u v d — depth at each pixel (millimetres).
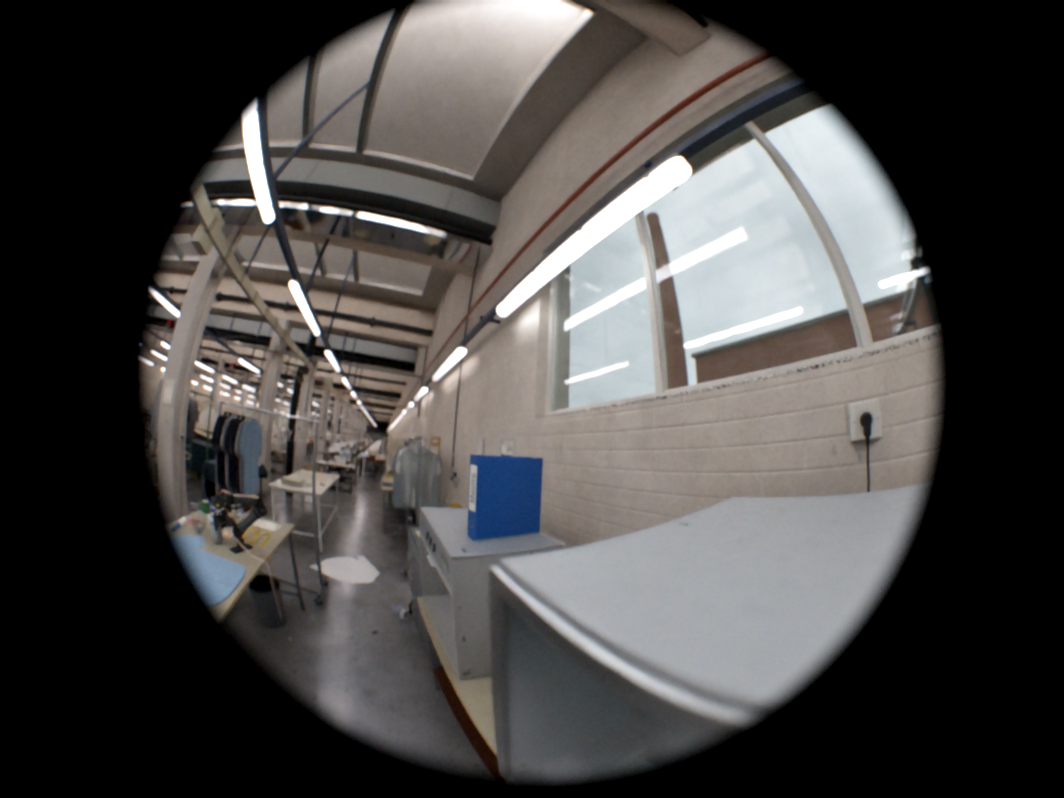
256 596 897
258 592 918
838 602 74
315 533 1831
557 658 257
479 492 952
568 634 141
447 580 761
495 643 221
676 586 186
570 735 222
